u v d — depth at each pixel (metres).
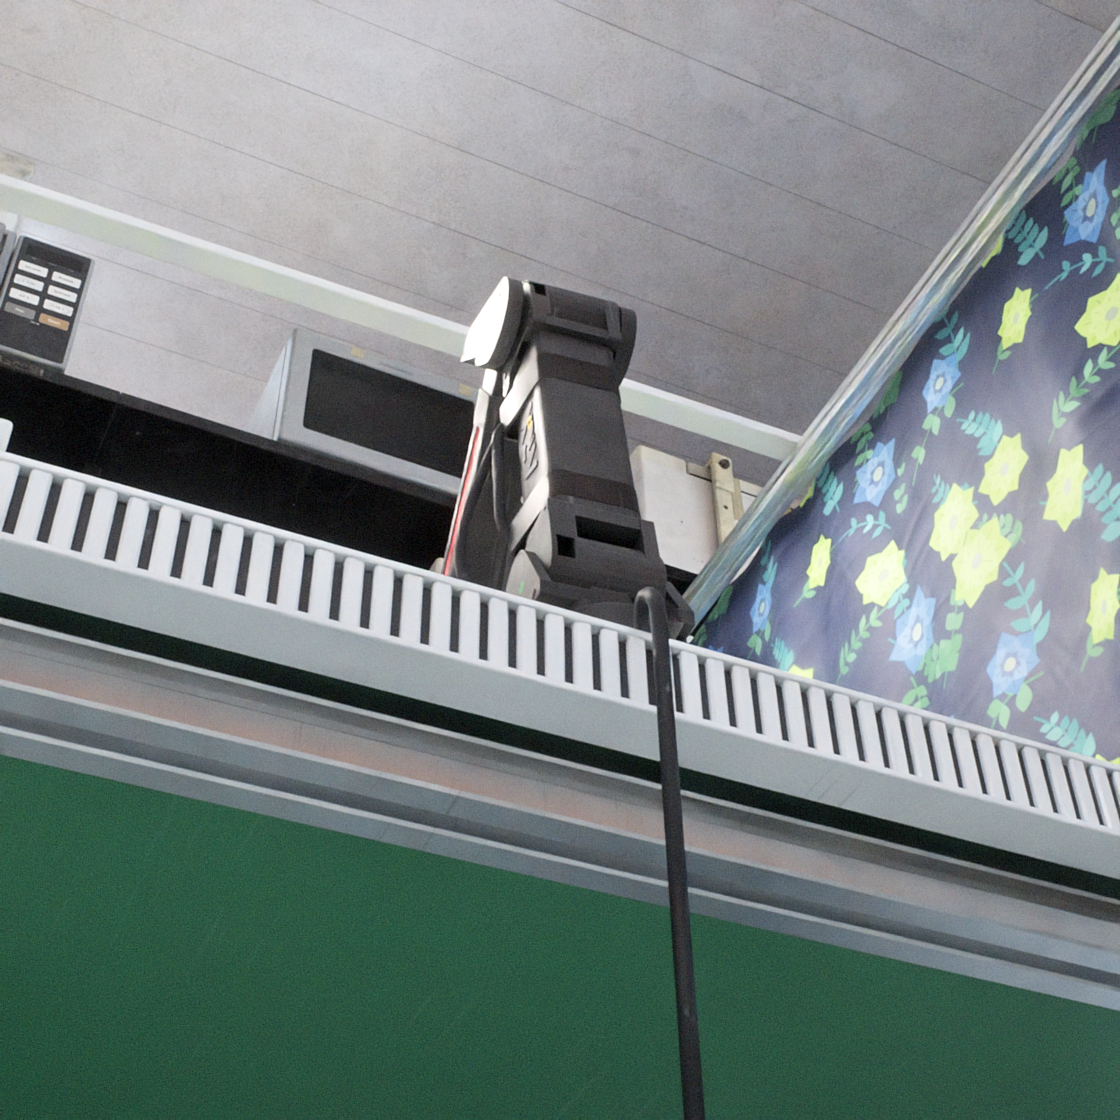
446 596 0.709
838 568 2.058
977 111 3.654
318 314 4.034
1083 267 1.761
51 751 0.674
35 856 0.809
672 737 0.658
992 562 1.752
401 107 3.633
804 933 0.779
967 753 0.779
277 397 2.919
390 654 0.684
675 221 3.853
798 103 3.636
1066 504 1.667
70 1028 0.930
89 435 2.728
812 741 0.747
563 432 0.972
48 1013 0.918
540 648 0.716
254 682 0.691
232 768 0.695
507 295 1.074
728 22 3.497
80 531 0.656
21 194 1.867
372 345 4.104
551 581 0.844
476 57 3.548
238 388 4.198
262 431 2.958
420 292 3.990
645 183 3.778
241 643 0.678
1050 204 1.849
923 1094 0.998
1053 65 3.576
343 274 3.950
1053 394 1.726
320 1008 0.917
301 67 3.562
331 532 2.895
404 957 0.880
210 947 0.871
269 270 1.945
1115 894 0.819
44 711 0.656
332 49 3.532
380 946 0.872
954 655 1.772
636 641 0.738
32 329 2.706
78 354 4.115
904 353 2.004
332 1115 1.010
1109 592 1.550
